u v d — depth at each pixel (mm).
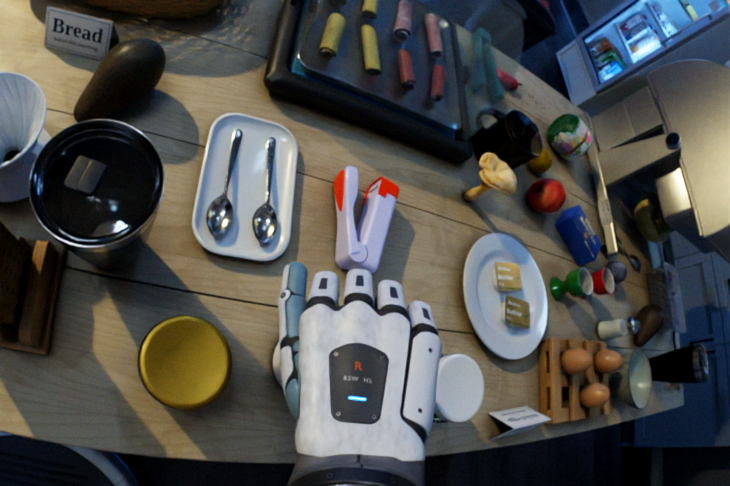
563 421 541
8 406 249
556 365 549
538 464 1566
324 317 205
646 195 874
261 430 357
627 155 739
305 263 429
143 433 304
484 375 511
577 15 3472
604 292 631
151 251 352
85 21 327
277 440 361
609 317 725
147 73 335
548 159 662
